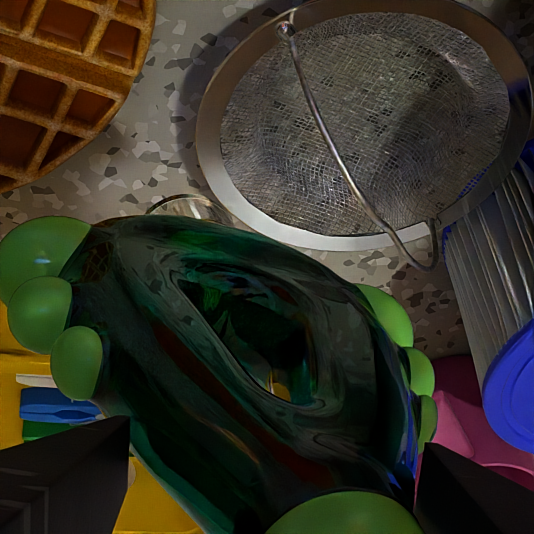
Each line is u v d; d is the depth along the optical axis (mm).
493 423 383
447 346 478
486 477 112
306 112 372
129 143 375
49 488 97
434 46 332
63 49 323
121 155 379
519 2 345
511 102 346
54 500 99
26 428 482
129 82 343
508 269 370
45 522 96
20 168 360
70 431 116
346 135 381
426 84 367
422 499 124
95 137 350
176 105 365
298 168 391
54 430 484
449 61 338
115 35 327
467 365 477
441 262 436
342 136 380
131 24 318
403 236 389
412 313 459
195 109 367
